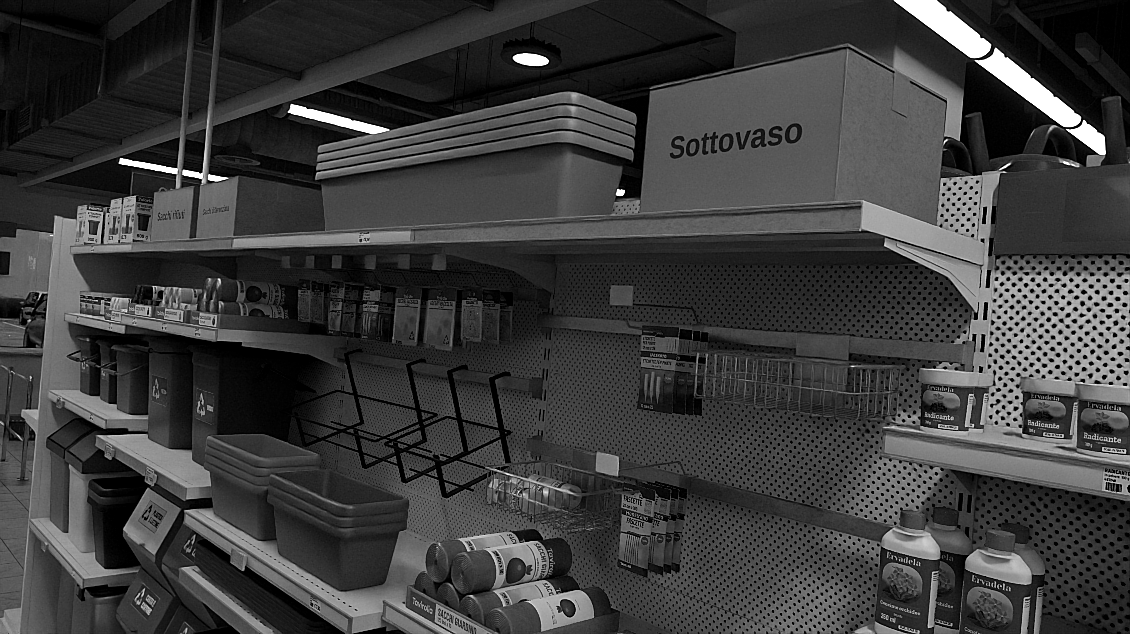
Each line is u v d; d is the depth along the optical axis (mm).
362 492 2031
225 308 2483
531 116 1536
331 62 4394
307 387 2735
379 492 1978
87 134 7006
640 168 8626
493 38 7384
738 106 1207
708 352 1376
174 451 2934
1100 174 1155
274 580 1941
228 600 2171
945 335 1313
